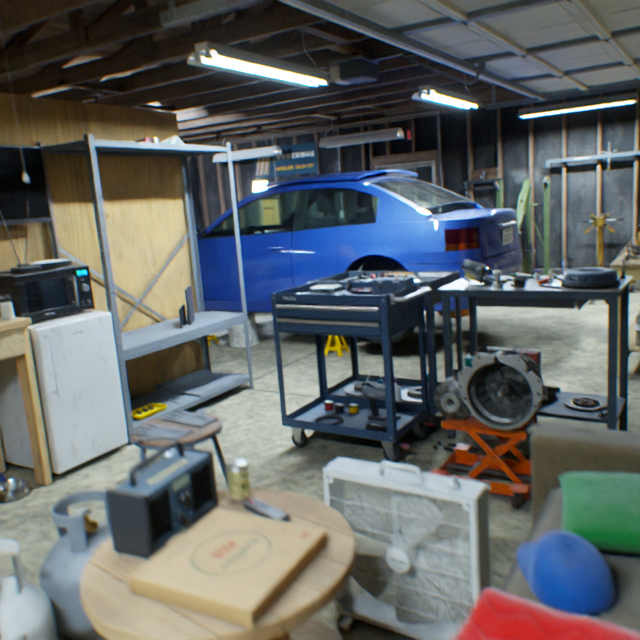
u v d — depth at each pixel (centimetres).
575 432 205.2
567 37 416.7
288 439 375.0
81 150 401.2
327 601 150.5
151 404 421.5
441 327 653.5
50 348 327.9
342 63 504.9
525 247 808.1
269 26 425.0
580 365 482.5
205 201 1124.3
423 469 321.0
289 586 152.0
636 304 697.7
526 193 794.8
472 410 279.7
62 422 339.8
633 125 761.1
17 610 178.4
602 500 165.5
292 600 147.4
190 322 442.6
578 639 122.4
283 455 351.8
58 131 391.4
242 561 156.7
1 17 379.6
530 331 606.4
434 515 185.6
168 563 158.5
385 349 314.3
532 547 162.2
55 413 336.0
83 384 350.1
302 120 918.7
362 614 207.2
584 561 143.8
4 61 486.6
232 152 1007.2
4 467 359.4
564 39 421.7
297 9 411.7
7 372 345.8
